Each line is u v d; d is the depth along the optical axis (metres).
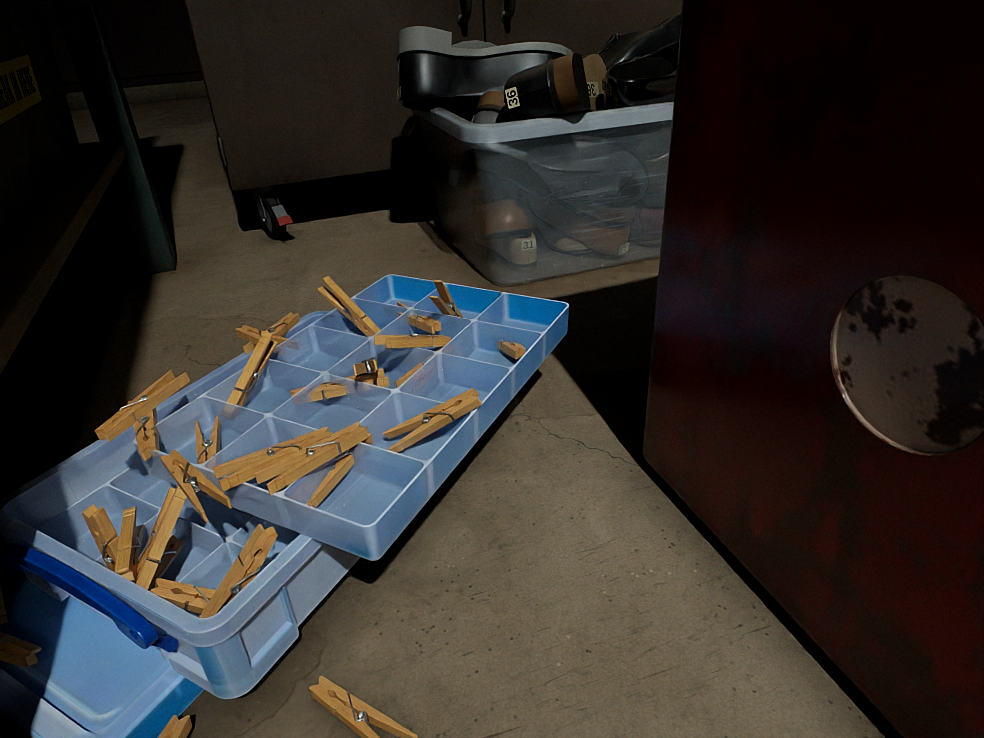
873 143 0.319
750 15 0.375
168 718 0.429
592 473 0.627
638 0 1.263
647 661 0.454
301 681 0.454
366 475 0.491
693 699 0.428
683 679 0.441
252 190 1.229
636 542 0.548
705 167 0.442
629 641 0.468
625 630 0.476
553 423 0.700
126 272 1.154
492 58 0.994
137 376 0.834
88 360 0.878
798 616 0.453
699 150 0.444
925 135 0.294
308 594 0.466
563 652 0.463
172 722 0.416
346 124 1.189
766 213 0.398
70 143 0.893
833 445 0.387
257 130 1.144
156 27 2.931
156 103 3.003
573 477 0.623
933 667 0.354
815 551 0.422
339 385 0.563
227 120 1.121
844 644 0.416
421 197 1.464
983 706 0.330
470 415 0.500
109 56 0.982
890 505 0.358
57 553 0.443
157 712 0.421
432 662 0.462
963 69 0.273
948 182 0.289
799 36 0.347
